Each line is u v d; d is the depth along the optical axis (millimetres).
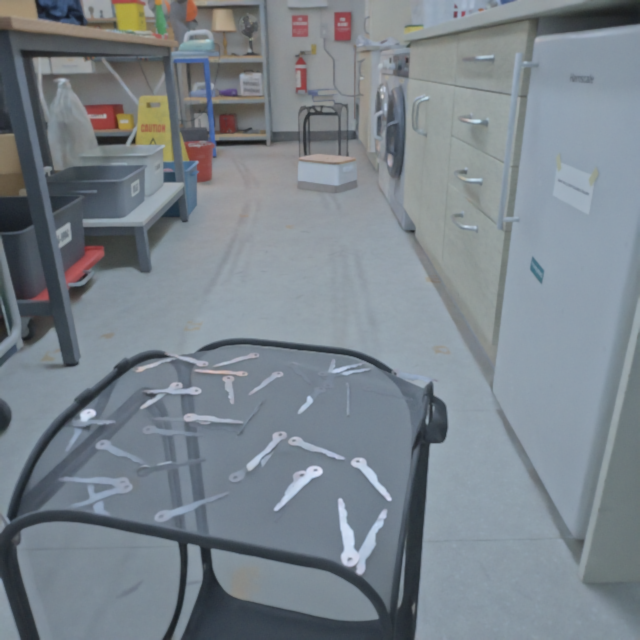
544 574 990
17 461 1295
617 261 838
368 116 4472
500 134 1348
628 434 853
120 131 5936
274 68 6255
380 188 4009
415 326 1920
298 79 6189
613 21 1162
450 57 1816
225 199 3759
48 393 1562
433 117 2086
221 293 2222
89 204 2381
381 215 3308
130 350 1790
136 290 2266
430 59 2119
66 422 566
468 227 1554
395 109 2842
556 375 1058
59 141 3192
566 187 1001
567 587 965
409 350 1762
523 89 1212
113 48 2079
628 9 999
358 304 2102
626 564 955
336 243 2811
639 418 842
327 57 6218
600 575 965
